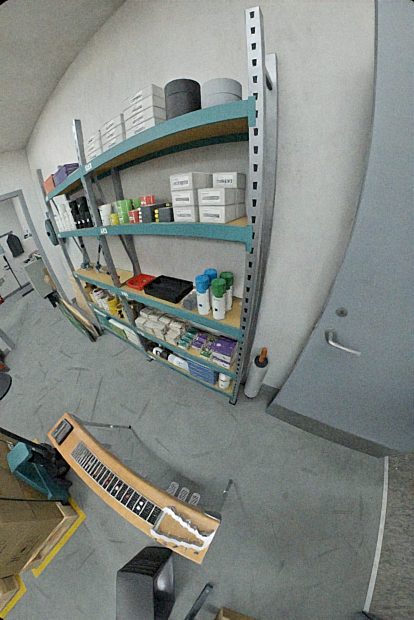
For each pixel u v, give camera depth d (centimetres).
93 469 42.8
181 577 34.4
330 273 63.7
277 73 25.6
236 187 52.5
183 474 89.2
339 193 44.7
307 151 41.3
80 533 45.6
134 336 155.6
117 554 40.8
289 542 47.4
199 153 58.6
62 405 122.3
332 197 46.9
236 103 26.3
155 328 121.2
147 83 40.9
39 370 150.8
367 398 58.4
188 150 59.4
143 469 90.1
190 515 34.6
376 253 33.9
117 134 45.3
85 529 48.8
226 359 99.3
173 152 61.3
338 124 30.1
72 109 58.6
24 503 33.6
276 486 78.4
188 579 33.6
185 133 45.1
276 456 95.1
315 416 88.6
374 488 58.0
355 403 64.3
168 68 34.1
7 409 104.1
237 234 50.8
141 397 137.2
